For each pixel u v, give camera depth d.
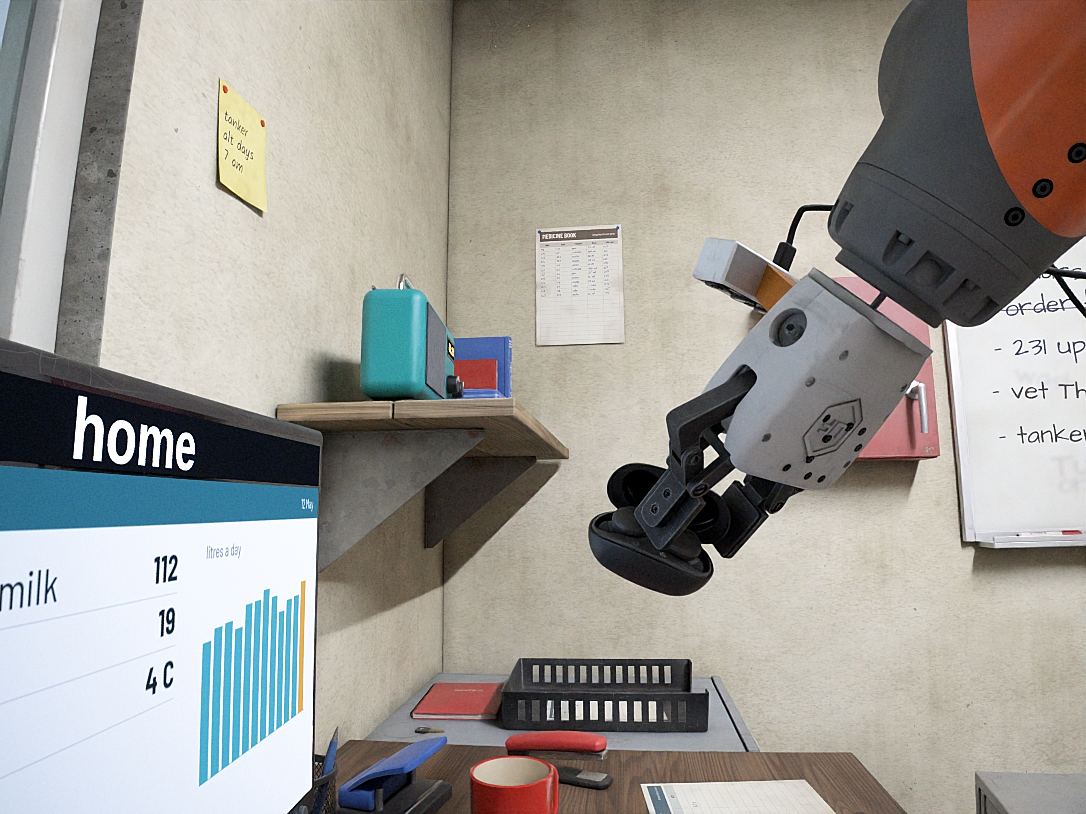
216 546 0.409
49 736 0.267
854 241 0.321
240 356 0.763
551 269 1.663
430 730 1.110
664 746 1.034
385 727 1.133
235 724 0.423
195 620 0.383
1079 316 1.487
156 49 0.618
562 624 1.539
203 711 0.387
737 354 0.355
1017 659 1.413
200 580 0.390
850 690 1.446
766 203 1.626
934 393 1.409
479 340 1.483
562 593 1.549
